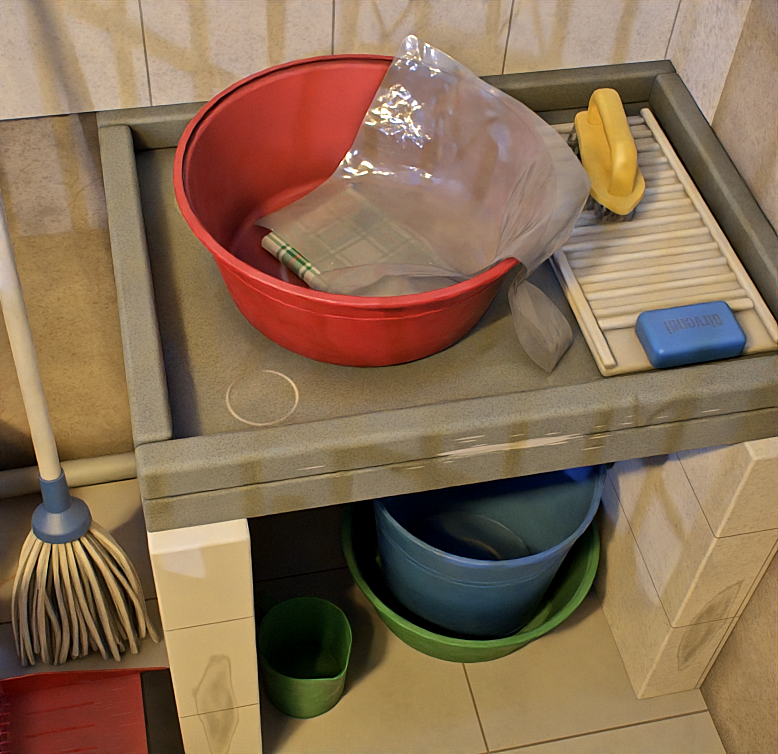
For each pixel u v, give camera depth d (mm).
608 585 1656
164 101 1343
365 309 1067
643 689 1584
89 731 1536
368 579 1694
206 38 1294
